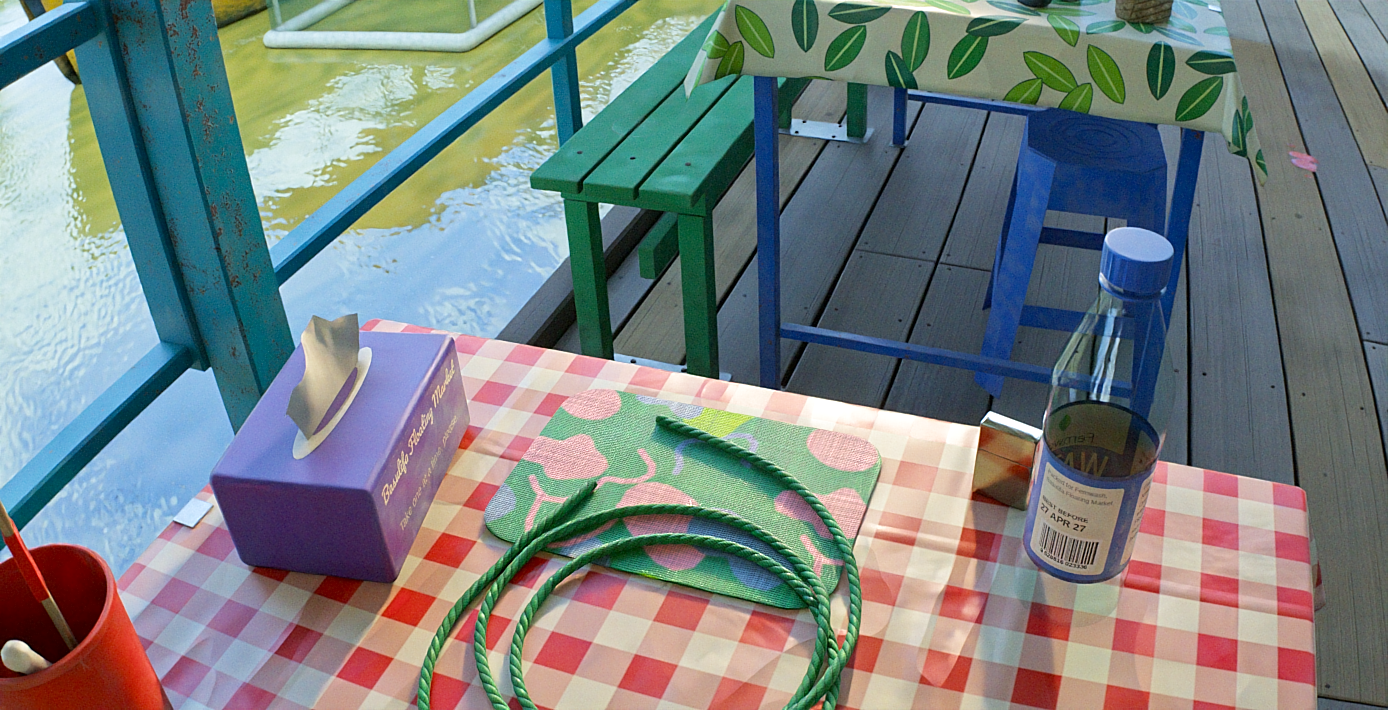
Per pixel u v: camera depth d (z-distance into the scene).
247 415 1.300
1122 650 0.577
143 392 1.191
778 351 1.952
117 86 1.048
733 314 2.226
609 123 1.926
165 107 1.054
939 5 1.480
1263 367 2.006
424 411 0.678
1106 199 1.727
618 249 2.404
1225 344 2.073
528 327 2.135
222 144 1.119
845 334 1.883
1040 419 1.915
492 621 0.623
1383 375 1.961
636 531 0.673
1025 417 1.922
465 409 0.751
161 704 0.528
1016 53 1.441
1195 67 1.354
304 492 0.609
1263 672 0.552
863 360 2.082
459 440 0.743
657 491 0.701
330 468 0.618
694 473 0.713
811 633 0.605
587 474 0.717
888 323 2.177
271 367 1.273
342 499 0.606
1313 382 1.958
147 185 1.120
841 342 1.880
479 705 0.574
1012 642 0.589
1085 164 1.711
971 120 2.964
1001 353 1.931
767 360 1.951
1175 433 1.862
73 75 5.491
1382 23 3.870
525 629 0.610
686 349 1.966
